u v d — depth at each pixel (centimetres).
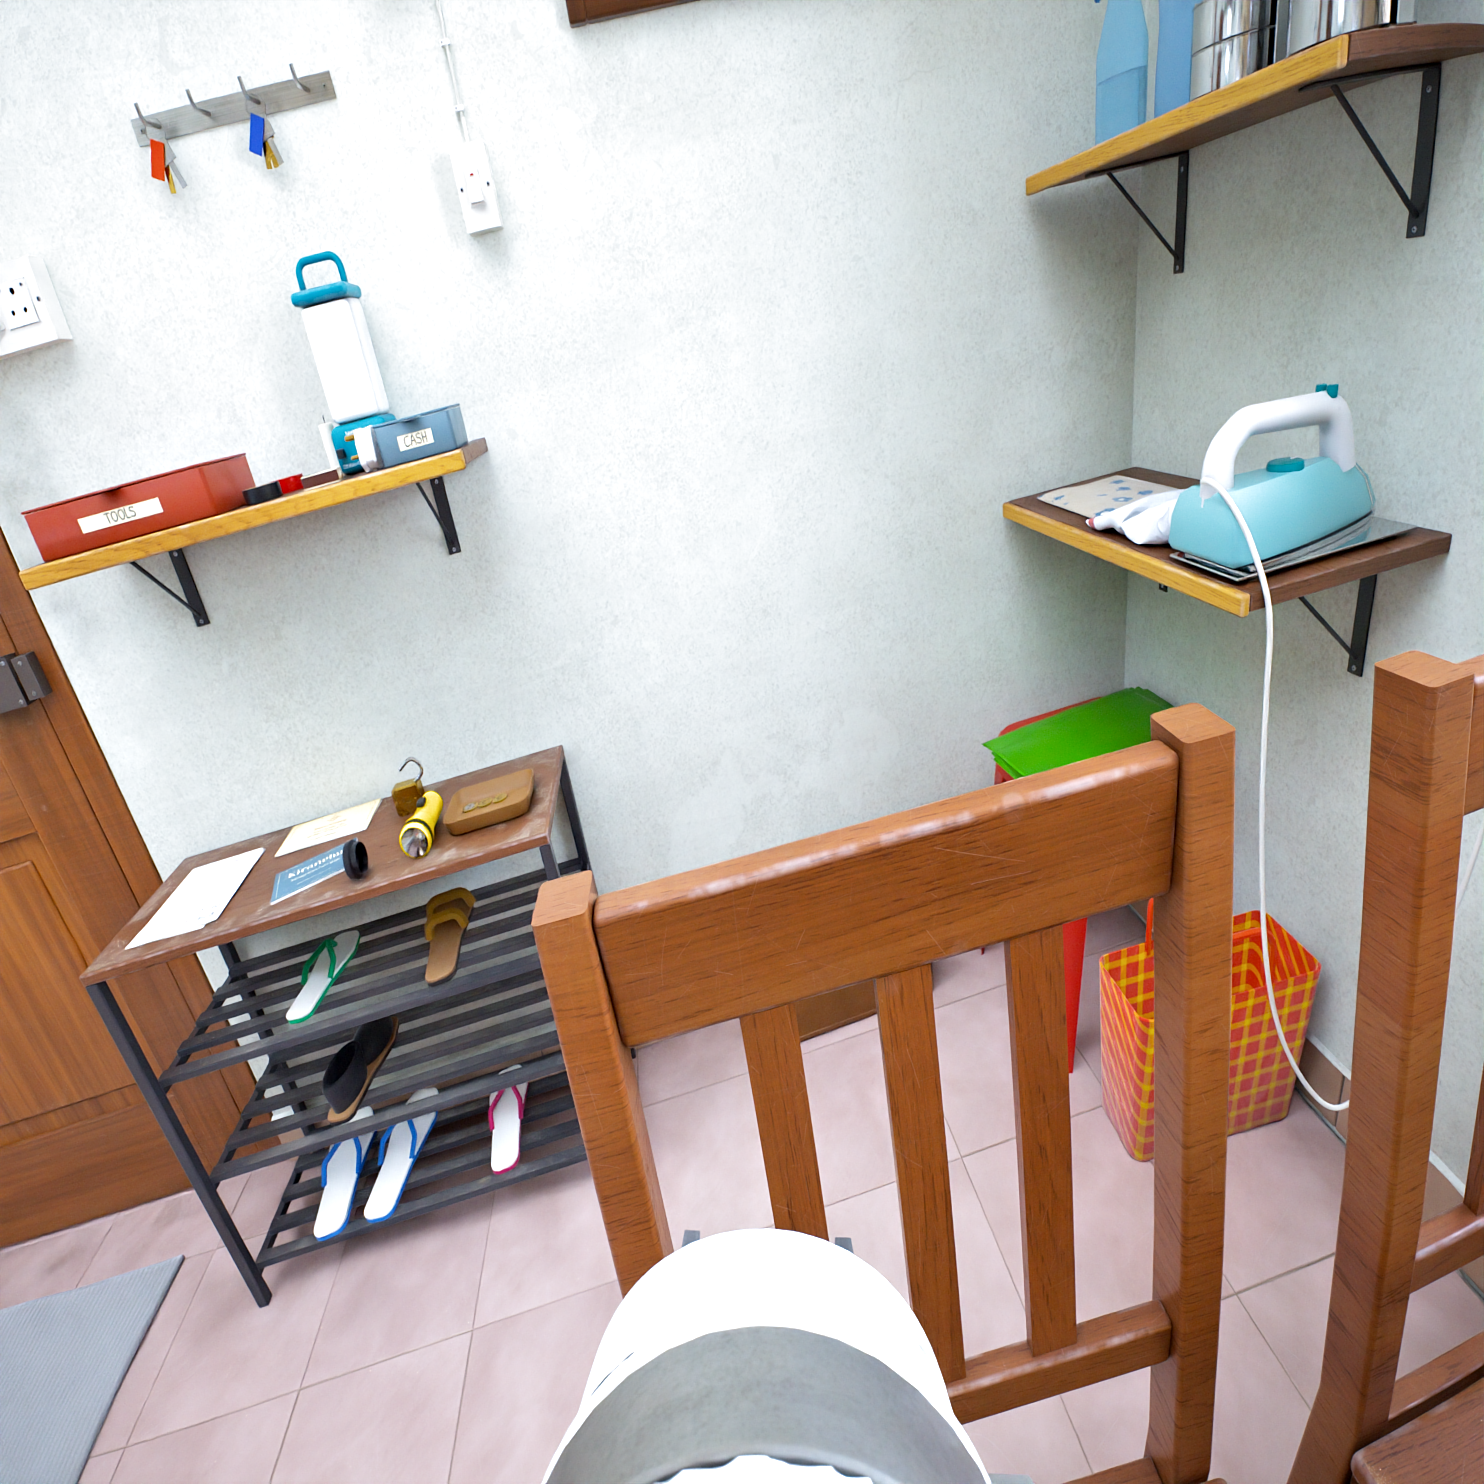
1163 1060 47.1
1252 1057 117.7
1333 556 89.0
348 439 107.6
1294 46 77.5
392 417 117.5
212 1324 135.0
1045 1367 50.8
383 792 140.3
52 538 102.1
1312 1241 109.0
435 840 121.2
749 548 137.7
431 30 105.9
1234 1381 97.8
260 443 118.7
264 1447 116.2
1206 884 41.8
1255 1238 111.0
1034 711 158.9
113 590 121.6
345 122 107.6
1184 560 95.6
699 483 132.5
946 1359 50.4
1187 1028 44.0
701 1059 162.2
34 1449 121.2
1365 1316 51.3
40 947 138.9
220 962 145.4
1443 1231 51.7
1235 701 128.2
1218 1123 45.9
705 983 41.3
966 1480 9.2
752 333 126.1
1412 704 40.4
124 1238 154.7
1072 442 141.6
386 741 137.4
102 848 134.9
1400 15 70.5
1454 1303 98.9
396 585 129.1
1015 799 40.0
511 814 120.7
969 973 166.0
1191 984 43.2
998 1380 50.7
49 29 98.0
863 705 151.6
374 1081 160.0
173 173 105.9
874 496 138.5
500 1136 144.8
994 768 161.7
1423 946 42.9
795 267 123.9
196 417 116.0
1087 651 156.5
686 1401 9.1
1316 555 87.8
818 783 155.5
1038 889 41.8
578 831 146.6
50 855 133.7
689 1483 8.0
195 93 103.5
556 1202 141.0
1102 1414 98.1
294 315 114.0
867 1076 149.6
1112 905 42.8
